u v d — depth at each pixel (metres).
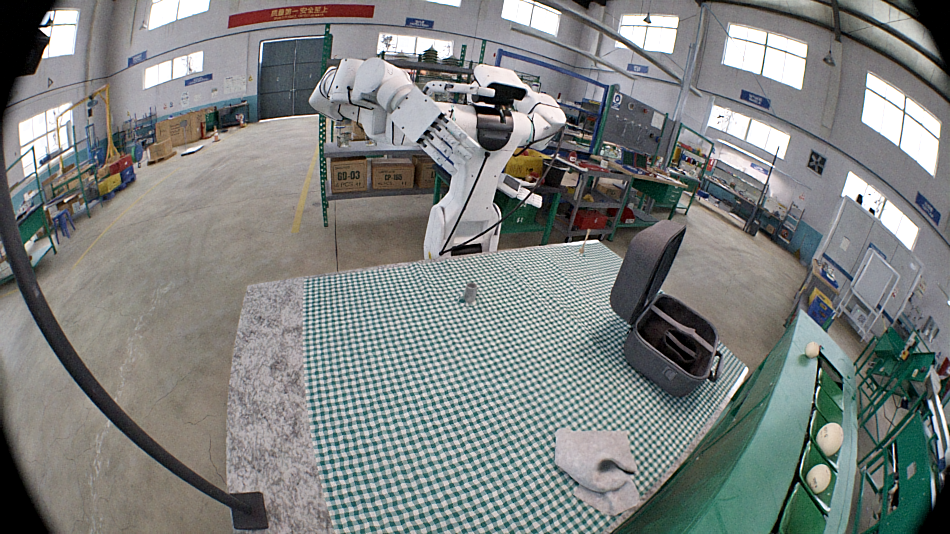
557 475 0.409
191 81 6.250
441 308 0.715
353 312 0.648
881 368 0.977
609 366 0.632
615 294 0.620
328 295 0.677
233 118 8.357
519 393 0.546
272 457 0.334
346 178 2.410
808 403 0.426
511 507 0.357
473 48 11.390
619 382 0.595
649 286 0.654
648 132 3.406
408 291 0.747
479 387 0.542
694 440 0.466
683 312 0.741
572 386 0.575
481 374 0.572
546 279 0.900
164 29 3.888
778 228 6.642
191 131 5.757
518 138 0.773
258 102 8.611
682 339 0.660
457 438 0.448
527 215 2.711
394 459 0.395
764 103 5.994
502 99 0.701
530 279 0.881
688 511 0.339
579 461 0.405
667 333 0.637
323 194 2.326
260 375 0.449
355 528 0.286
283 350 0.514
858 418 0.981
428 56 2.219
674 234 0.550
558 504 0.364
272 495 0.283
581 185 2.539
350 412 0.446
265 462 0.322
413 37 10.134
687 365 0.581
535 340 0.675
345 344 0.568
